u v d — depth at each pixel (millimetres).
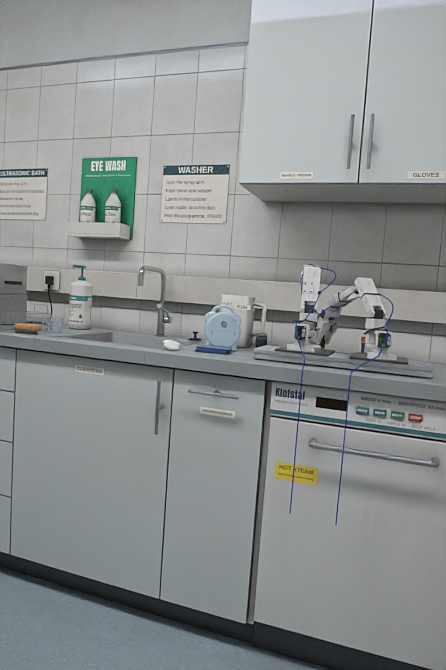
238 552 1529
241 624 1612
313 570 1452
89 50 2279
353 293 1647
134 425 1623
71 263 2368
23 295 2178
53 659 1470
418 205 1857
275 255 2045
